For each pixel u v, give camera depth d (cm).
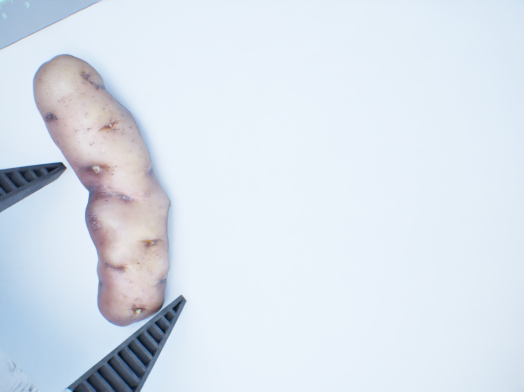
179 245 64.3
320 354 64.1
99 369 55.7
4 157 64.5
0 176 59.3
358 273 64.3
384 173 64.4
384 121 64.5
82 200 64.4
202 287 64.2
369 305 64.2
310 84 64.6
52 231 64.3
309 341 64.1
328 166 64.4
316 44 64.7
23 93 64.6
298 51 64.6
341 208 64.4
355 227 64.3
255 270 64.3
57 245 64.3
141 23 64.7
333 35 64.7
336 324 64.2
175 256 64.3
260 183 64.4
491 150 64.5
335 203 64.4
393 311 64.2
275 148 64.5
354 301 64.2
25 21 64.4
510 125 64.5
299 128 64.5
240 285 64.2
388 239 64.3
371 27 64.7
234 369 64.1
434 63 64.6
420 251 64.3
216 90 64.6
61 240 64.3
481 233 64.3
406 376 64.1
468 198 64.4
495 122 64.5
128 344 57.8
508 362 64.1
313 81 64.6
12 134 64.5
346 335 64.1
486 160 64.4
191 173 64.4
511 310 64.2
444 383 64.1
